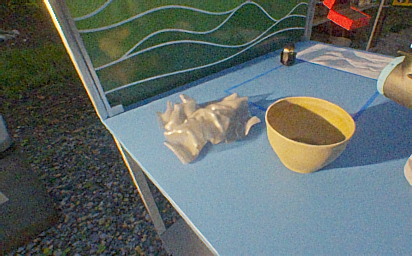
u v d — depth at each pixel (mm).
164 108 631
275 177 415
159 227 909
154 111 618
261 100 666
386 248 307
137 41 595
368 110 614
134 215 1237
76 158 1623
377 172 424
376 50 3508
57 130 1914
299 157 361
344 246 310
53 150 1684
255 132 533
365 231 328
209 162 449
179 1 637
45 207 1123
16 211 1020
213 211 357
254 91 718
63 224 1193
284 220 343
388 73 415
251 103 651
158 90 700
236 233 327
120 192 1358
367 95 689
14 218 1025
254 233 326
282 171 428
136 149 485
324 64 924
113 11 527
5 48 4048
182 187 397
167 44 662
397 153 468
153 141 507
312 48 1120
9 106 2269
